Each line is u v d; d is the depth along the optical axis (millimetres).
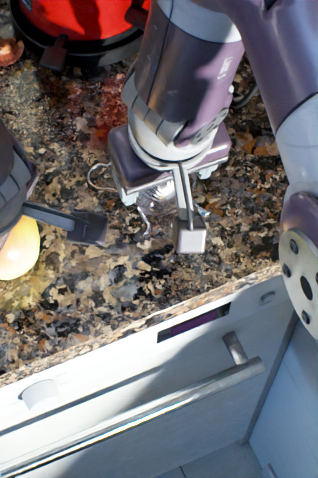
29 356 849
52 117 970
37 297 876
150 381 1127
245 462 1725
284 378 1377
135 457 1422
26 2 967
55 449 1027
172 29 509
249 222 912
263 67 378
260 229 909
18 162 606
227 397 1345
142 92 610
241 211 918
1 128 562
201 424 1417
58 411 1079
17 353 850
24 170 613
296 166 385
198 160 721
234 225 911
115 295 877
